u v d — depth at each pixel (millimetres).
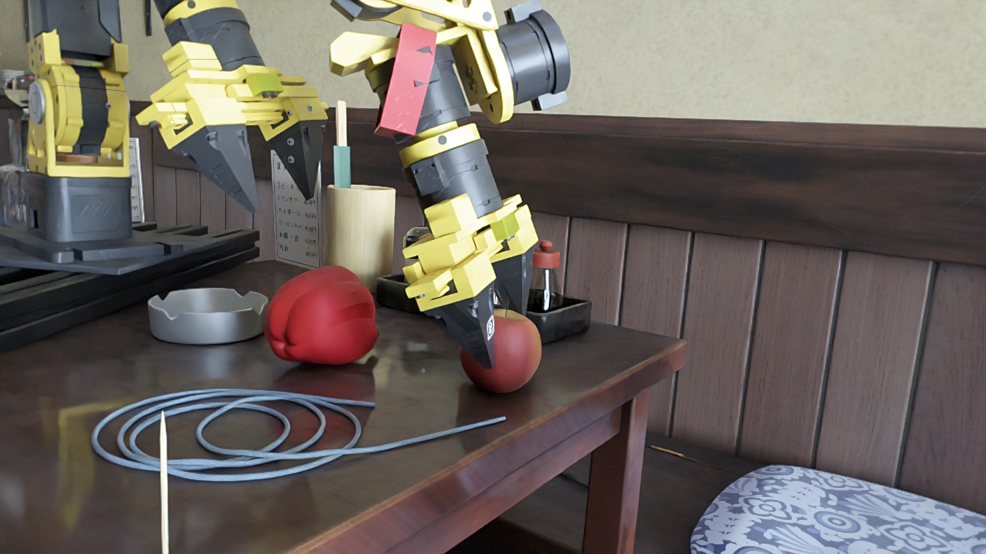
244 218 1738
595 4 1156
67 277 645
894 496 922
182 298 664
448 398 508
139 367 531
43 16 687
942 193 895
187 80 497
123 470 373
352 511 347
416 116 475
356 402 482
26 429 414
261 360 566
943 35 894
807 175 982
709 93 1067
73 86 697
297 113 592
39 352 551
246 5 1649
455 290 449
